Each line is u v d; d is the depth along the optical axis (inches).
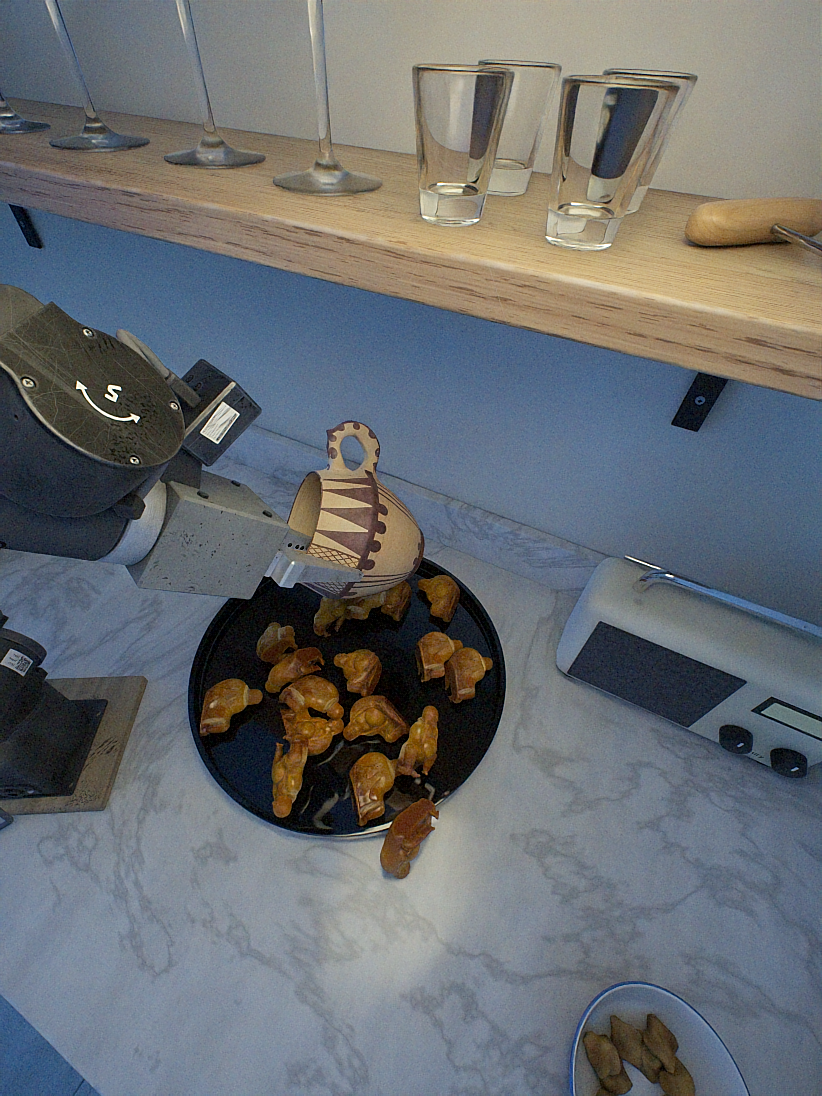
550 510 22.90
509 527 24.00
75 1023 13.95
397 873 16.17
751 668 16.05
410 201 11.41
